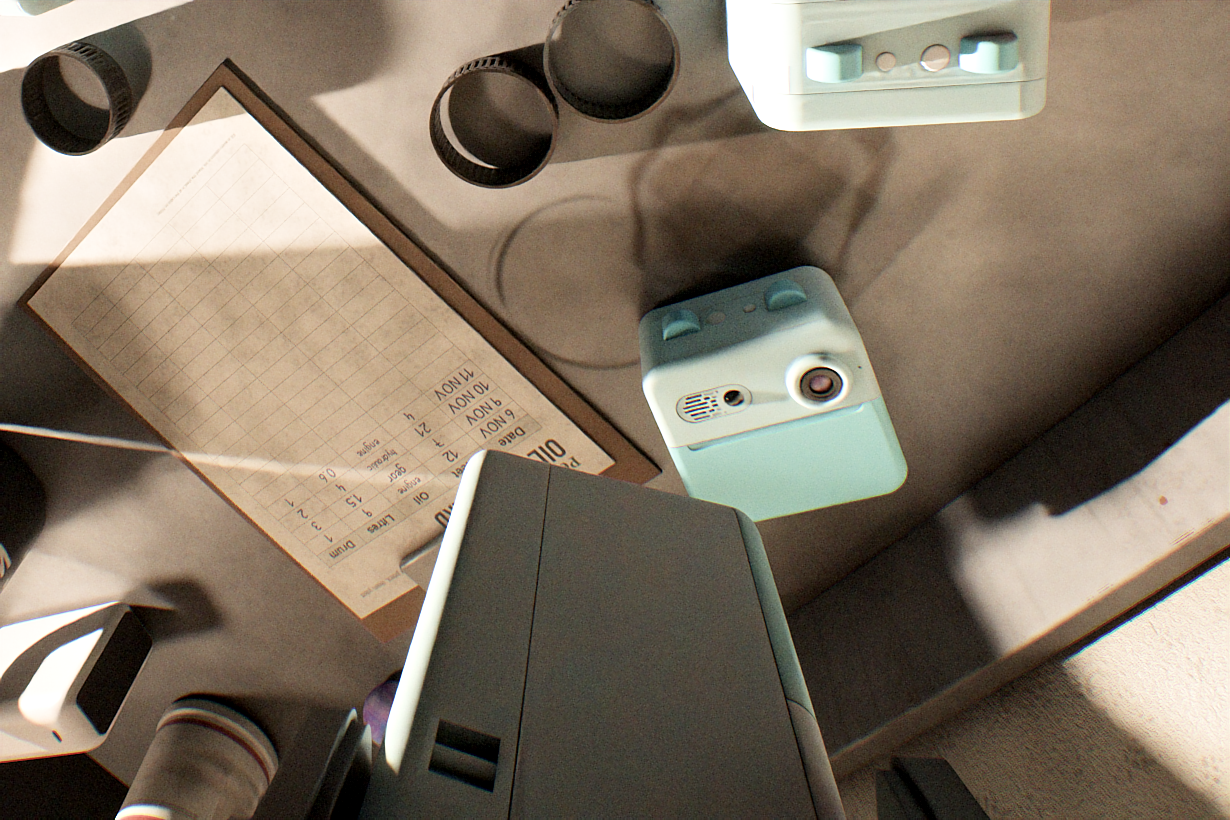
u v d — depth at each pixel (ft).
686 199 1.289
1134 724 0.920
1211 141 1.081
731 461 1.181
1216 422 1.016
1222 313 1.101
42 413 1.744
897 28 0.875
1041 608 1.053
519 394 1.425
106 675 1.656
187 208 1.505
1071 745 0.961
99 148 1.468
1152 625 0.975
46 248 1.631
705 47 1.232
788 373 1.124
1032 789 0.964
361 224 1.424
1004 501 1.207
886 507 1.322
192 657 1.816
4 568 1.641
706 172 1.271
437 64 1.342
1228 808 0.798
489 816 0.251
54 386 1.716
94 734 1.577
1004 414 1.238
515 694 0.303
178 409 1.623
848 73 0.875
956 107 0.876
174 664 1.838
